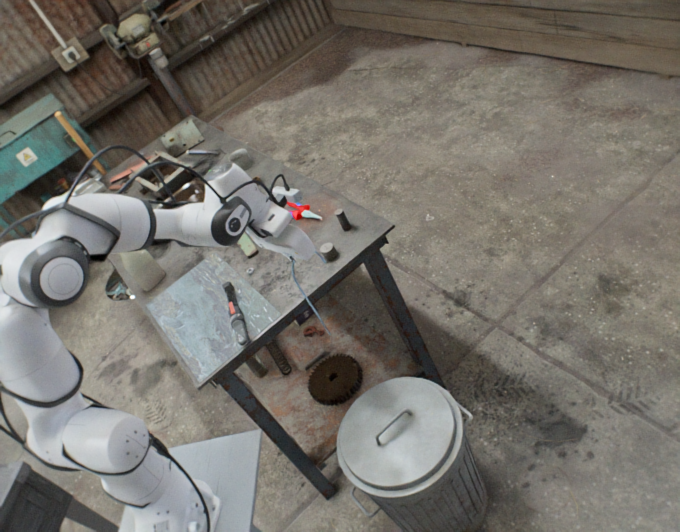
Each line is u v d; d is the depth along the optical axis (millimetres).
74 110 4414
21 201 4453
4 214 4104
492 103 3477
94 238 996
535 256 2513
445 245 2771
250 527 1193
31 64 4135
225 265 1828
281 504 2137
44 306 906
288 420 2118
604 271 2322
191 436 2531
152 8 4023
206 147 2502
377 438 1584
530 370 2139
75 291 922
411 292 2640
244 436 1361
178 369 2867
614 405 1930
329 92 4422
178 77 4766
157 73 4262
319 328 2387
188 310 1737
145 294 1887
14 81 4111
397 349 2159
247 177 1267
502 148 3132
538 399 2047
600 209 2562
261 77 5020
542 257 2495
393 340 2483
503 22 3632
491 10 3644
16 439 1072
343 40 5048
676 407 1849
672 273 2198
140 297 1885
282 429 1799
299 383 2221
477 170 3080
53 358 955
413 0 4181
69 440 1010
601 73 3274
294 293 1612
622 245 2379
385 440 1604
